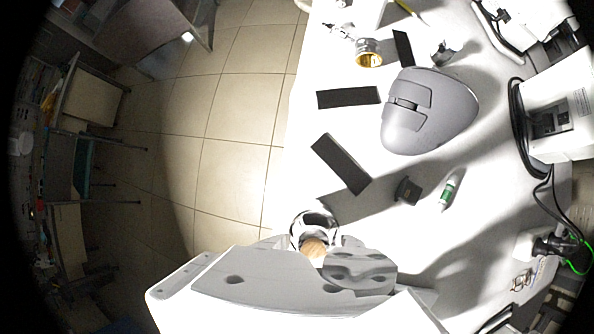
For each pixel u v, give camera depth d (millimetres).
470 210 179
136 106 1087
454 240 176
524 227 162
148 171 1013
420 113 147
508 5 109
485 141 186
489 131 187
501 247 165
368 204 189
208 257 51
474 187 181
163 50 1134
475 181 182
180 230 958
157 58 1129
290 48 1041
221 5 1147
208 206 964
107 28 402
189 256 937
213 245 938
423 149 160
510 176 177
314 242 90
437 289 169
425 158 190
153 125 1049
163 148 1022
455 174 185
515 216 168
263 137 987
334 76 205
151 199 993
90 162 574
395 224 184
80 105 607
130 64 785
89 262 972
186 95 1052
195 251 939
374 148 194
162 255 945
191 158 1000
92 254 980
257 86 1022
